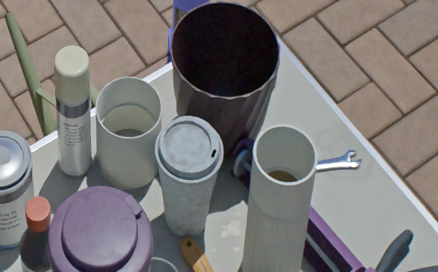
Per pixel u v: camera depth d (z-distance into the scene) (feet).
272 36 4.861
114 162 4.857
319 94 5.214
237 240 4.734
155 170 4.949
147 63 8.759
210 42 5.091
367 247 4.668
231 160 5.004
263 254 4.405
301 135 4.286
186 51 5.043
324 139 5.044
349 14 8.942
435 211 7.699
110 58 8.812
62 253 3.821
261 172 4.174
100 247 3.783
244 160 4.833
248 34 5.008
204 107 4.706
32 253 4.309
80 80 4.657
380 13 8.930
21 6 9.245
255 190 4.266
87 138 4.891
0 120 8.482
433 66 8.536
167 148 4.550
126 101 5.042
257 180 4.224
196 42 5.063
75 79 4.643
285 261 4.404
